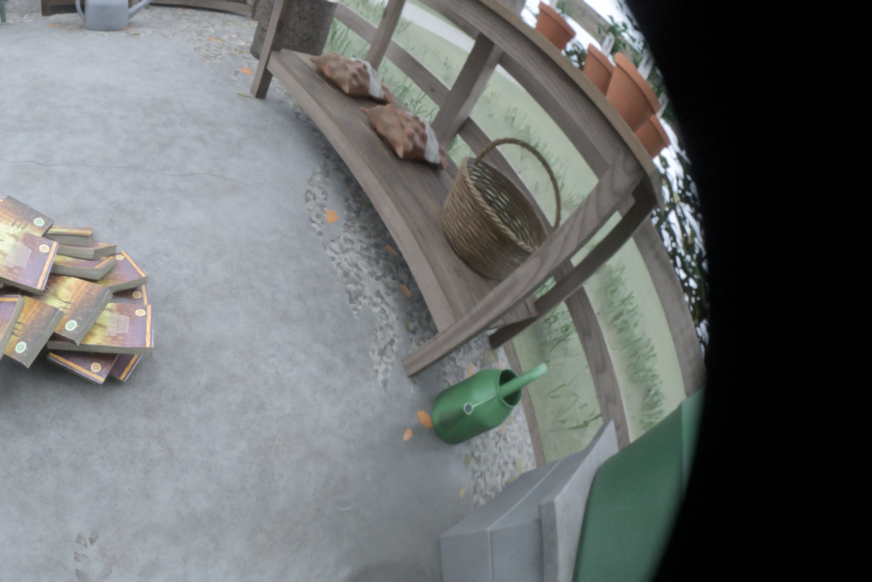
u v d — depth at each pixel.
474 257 0.573
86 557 0.598
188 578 0.569
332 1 1.025
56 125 1.142
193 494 0.642
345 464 0.640
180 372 0.754
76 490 0.656
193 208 0.960
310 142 1.126
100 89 1.251
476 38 0.566
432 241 0.640
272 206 0.967
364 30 1.105
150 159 1.054
